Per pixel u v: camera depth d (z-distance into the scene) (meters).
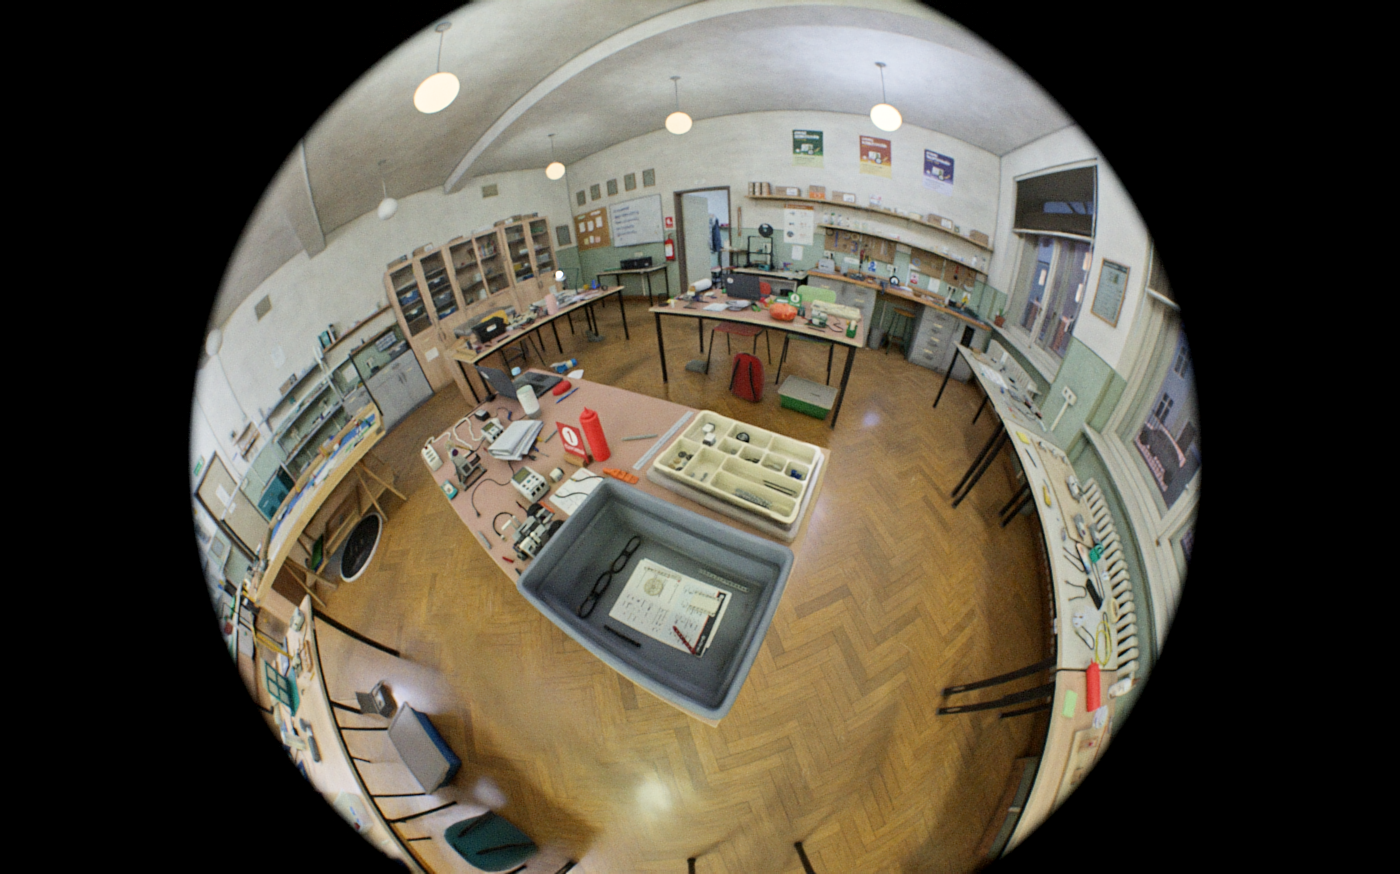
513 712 0.758
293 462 1.147
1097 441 0.468
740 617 0.511
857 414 2.118
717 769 0.644
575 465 0.851
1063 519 0.464
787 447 0.825
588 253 4.818
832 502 1.536
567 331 4.088
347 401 1.772
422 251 2.067
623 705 0.854
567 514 0.718
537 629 1.080
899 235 2.225
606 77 0.923
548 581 0.484
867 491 1.566
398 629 0.899
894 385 2.455
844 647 0.964
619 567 0.603
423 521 1.517
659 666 0.446
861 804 0.395
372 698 0.462
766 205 2.939
